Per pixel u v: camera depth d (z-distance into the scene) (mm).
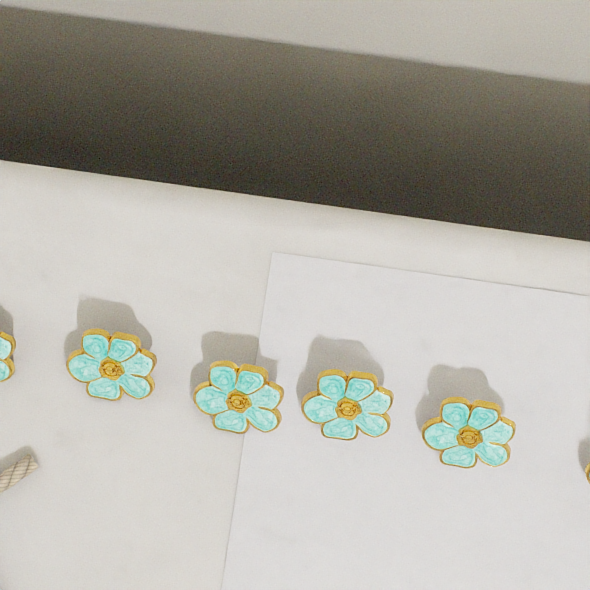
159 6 655
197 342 513
